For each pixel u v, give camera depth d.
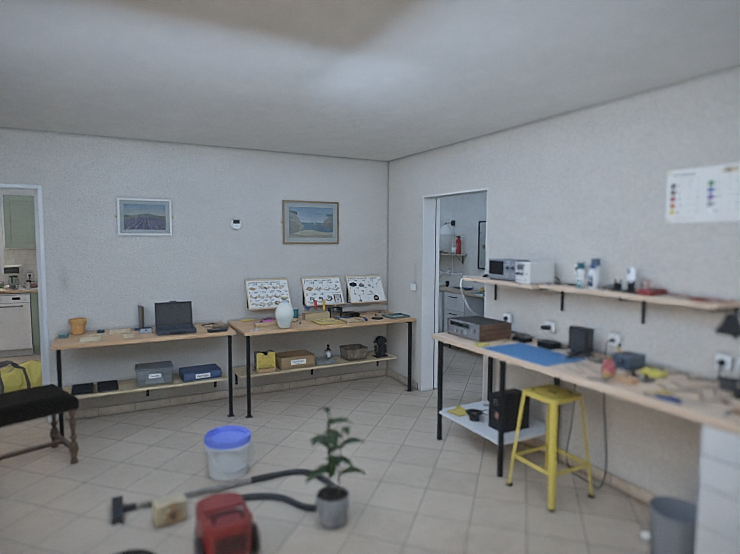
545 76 2.707
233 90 2.990
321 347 5.468
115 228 4.456
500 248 4.115
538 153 3.724
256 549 2.504
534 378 3.826
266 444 3.882
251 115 3.599
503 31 2.122
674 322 2.863
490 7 1.903
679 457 2.861
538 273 3.434
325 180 5.357
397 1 1.858
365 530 2.745
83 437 4.002
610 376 2.700
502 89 2.946
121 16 1.994
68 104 3.322
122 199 4.450
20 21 2.044
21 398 3.393
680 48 2.302
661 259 2.919
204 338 4.880
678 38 2.188
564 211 3.528
